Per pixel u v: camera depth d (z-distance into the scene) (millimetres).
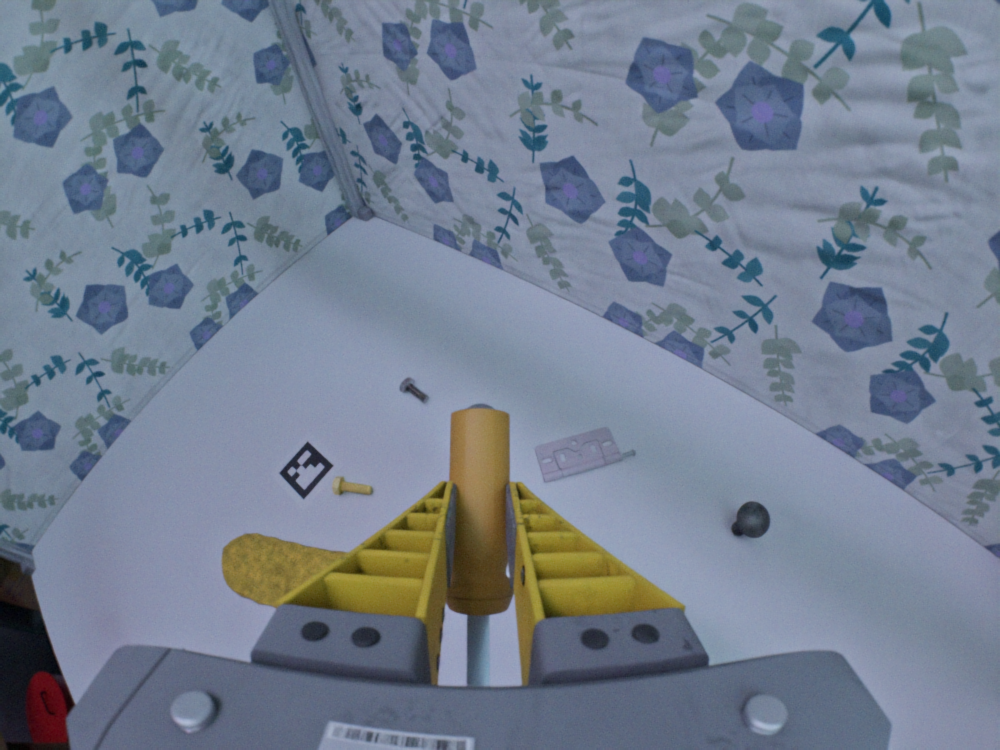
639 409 412
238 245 516
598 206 364
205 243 474
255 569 357
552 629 63
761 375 373
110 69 264
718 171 262
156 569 368
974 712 174
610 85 264
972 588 242
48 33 188
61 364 368
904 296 216
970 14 76
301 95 467
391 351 488
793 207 240
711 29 187
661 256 359
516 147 369
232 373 504
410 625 63
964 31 85
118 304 408
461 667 305
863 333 261
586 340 464
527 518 109
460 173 446
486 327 490
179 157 387
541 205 409
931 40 103
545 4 237
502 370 456
